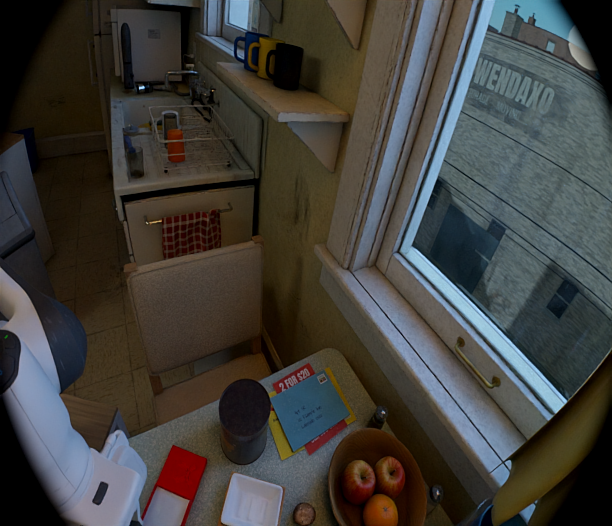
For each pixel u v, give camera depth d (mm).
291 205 1140
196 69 2044
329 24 780
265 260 1470
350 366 895
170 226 1146
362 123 715
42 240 1827
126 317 1740
